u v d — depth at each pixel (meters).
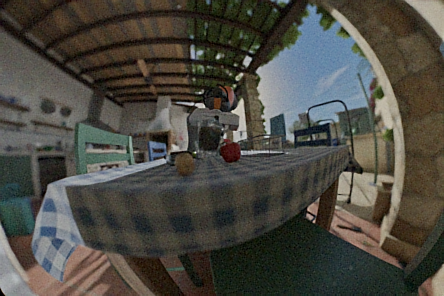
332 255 0.096
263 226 0.105
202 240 0.081
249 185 0.096
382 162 0.646
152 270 0.084
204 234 0.082
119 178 0.116
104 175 0.110
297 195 0.126
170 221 0.071
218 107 0.360
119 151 1.186
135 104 3.019
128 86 1.981
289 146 4.678
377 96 0.270
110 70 1.170
